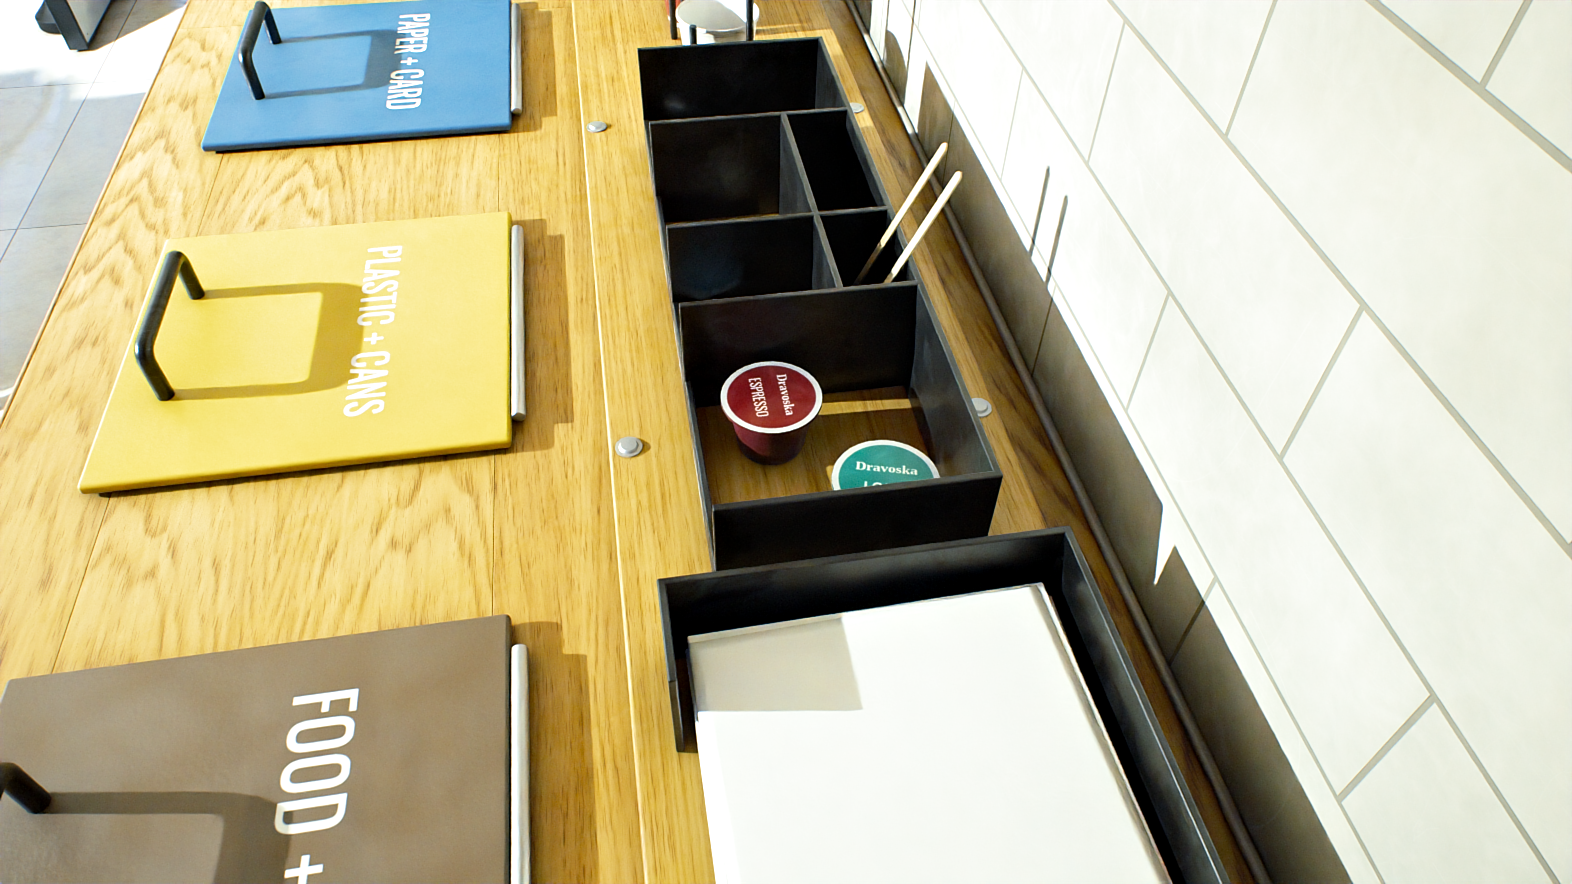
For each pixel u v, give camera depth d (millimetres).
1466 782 323
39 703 475
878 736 428
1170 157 452
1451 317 308
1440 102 303
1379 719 359
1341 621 373
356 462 580
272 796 448
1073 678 447
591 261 712
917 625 464
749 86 762
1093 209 531
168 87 852
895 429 593
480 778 455
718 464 573
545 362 644
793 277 632
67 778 451
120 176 767
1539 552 286
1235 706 450
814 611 481
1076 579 463
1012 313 659
